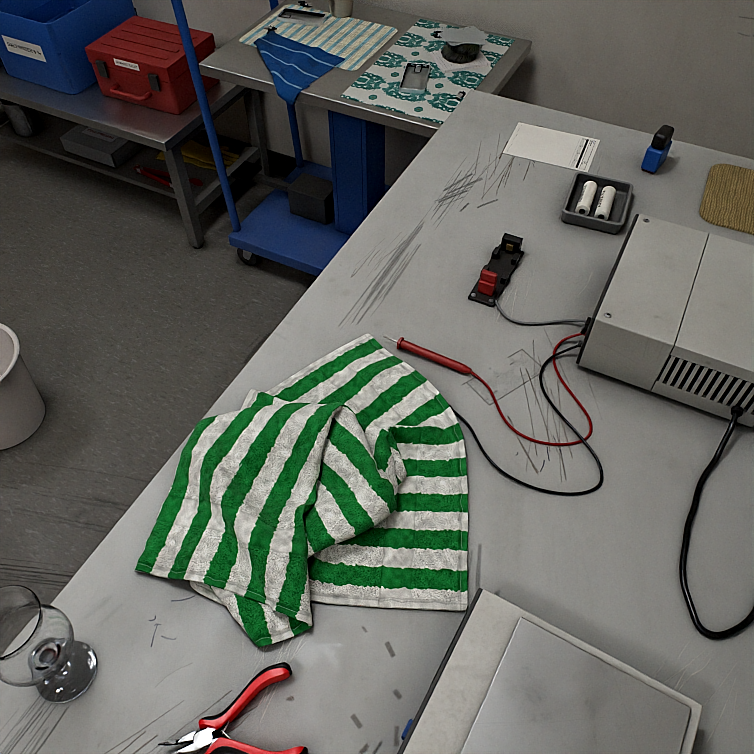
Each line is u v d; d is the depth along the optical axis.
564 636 0.608
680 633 0.654
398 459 0.745
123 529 0.723
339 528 0.686
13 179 2.617
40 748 0.593
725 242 0.870
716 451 0.773
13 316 2.159
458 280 0.963
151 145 1.992
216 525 0.703
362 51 1.739
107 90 2.098
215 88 2.151
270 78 1.657
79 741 0.596
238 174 2.252
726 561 0.700
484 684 0.583
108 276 2.275
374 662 0.638
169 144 1.981
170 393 1.965
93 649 0.645
